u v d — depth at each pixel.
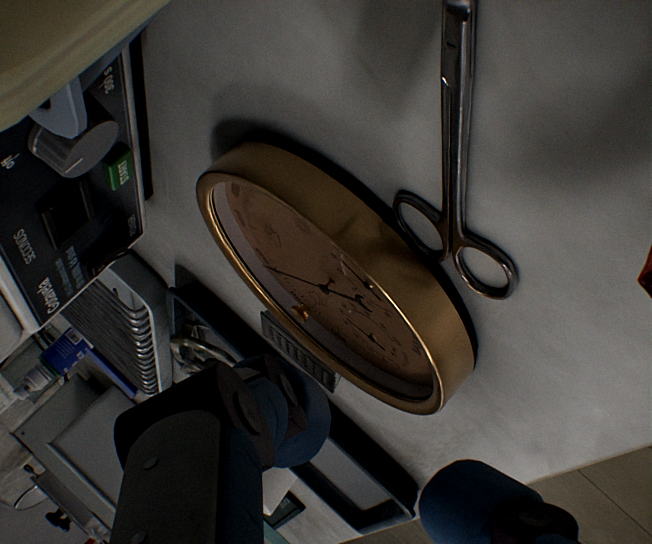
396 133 0.277
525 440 0.380
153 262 0.620
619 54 0.191
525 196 0.253
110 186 0.413
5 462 2.233
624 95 0.199
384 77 0.260
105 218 0.439
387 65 0.254
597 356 0.288
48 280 0.441
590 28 0.192
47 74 0.053
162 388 0.872
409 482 0.546
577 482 2.818
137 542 0.105
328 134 0.308
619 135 0.209
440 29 0.227
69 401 1.463
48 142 0.321
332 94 0.287
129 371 0.865
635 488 2.555
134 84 0.404
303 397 0.177
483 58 0.223
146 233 0.577
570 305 0.277
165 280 0.633
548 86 0.214
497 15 0.209
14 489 2.516
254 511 0.116
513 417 0.371
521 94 0.223
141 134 0.446
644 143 0.205
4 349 0.464
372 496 0.637
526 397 0.348
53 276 0.442
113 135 0.338
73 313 0.855
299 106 0.309
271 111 0.327
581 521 3.033
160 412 0.133
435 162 0.273
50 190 0.371
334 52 0.269
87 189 0.391
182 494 0.111
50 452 1.434
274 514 1.086
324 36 0.266
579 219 0.243
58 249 0.423
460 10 0.210
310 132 0.317
